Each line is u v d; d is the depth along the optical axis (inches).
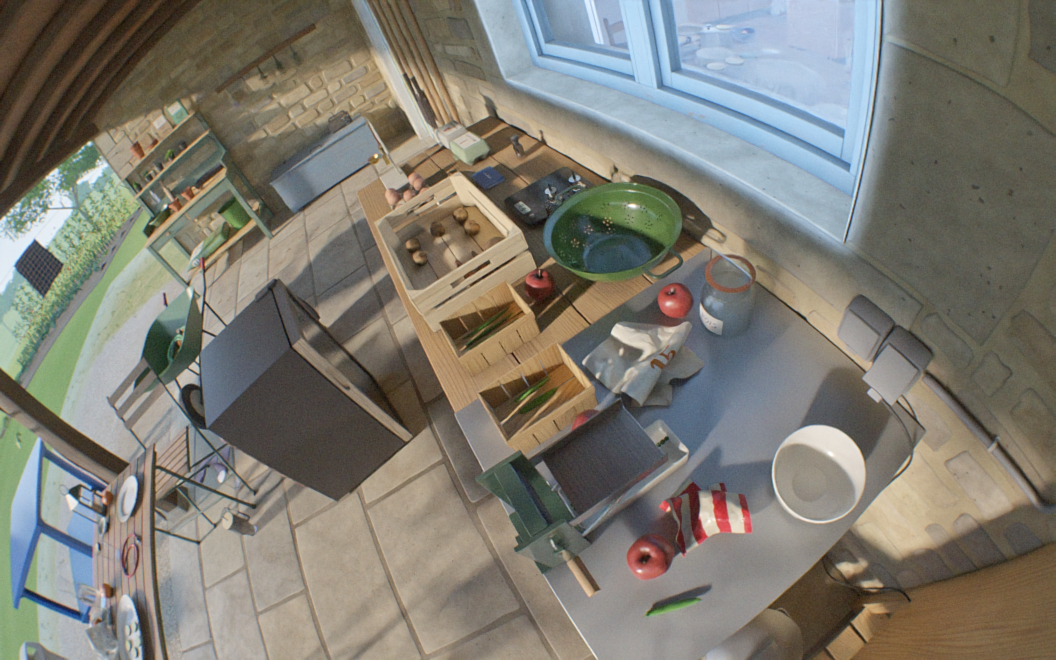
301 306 64.99
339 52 132.98
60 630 55.42
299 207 149.23
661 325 31.41
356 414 61.86
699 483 24.25
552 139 51.61
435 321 37.29
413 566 58.80
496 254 36.13
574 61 44.58
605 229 38.54
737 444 24.94
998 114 8.34
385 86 151.75
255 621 56.52
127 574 36.49
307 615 56.22
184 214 118.85
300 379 52.38
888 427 21.79
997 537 15.27
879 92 13.60
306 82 133.97
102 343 169.06
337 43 130.12
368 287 104.37
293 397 52.86
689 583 20.78
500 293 36.26
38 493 51.16
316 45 126.34
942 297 15.94
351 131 142.11
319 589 59.02
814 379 25.67
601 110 38.11
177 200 116.79
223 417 46.41
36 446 64.73
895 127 13.87
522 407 31.05
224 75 113.31
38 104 38.18
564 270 38.47
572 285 37.10
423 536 61.62
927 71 10.52
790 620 31.49
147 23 68.72
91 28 38.59
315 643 52.72
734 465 24.21
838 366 25.56
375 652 50.67
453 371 34.97
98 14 37.78
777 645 29.63
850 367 25.19
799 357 26.99
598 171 46.19
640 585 21.54
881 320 20.42
